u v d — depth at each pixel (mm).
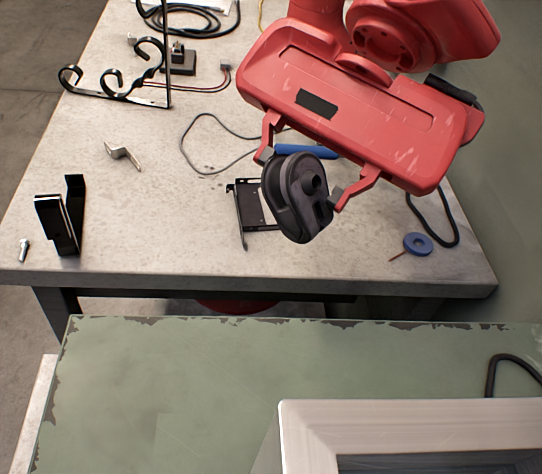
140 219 609
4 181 1859
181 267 561
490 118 646
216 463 368
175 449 372
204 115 799
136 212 617
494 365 454
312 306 1373
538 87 549
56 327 702
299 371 432
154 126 759
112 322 444
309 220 361
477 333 486
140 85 771
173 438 377
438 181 331
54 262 545
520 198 575
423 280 594
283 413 226
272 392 414
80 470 352
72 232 519
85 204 616
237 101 844
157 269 555
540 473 234
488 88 653
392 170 340
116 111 775
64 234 498
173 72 878
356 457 223
